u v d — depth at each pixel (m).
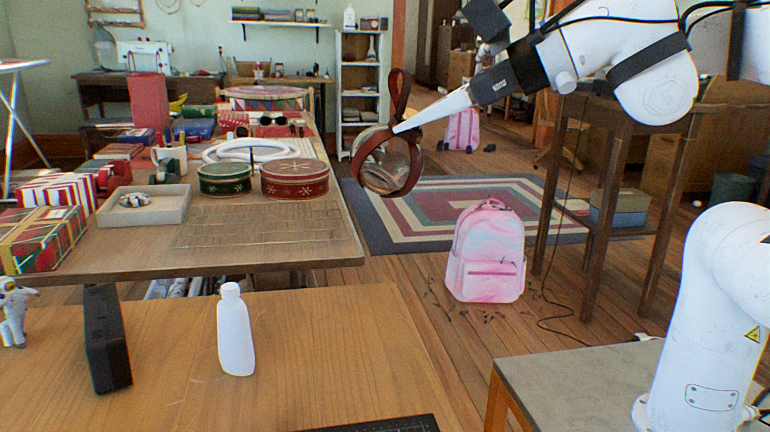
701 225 0.557
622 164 1.876
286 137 2.031
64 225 0.946
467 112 5.042
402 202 3.523
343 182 3.927
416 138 0.598
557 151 2.292
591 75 4.757
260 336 0.764
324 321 0.809
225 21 4.237
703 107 1.819
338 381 0.673
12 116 3.374
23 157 4.011
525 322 2.123
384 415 0.617
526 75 0.527
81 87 3.802
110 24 4.041
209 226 1.117
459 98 0.523
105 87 4.162
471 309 2.207
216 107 2.174
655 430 0.627
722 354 0.547
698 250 0.551
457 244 2.200
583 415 0.661
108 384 0.628
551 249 2.855
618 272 2.606
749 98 3.521
